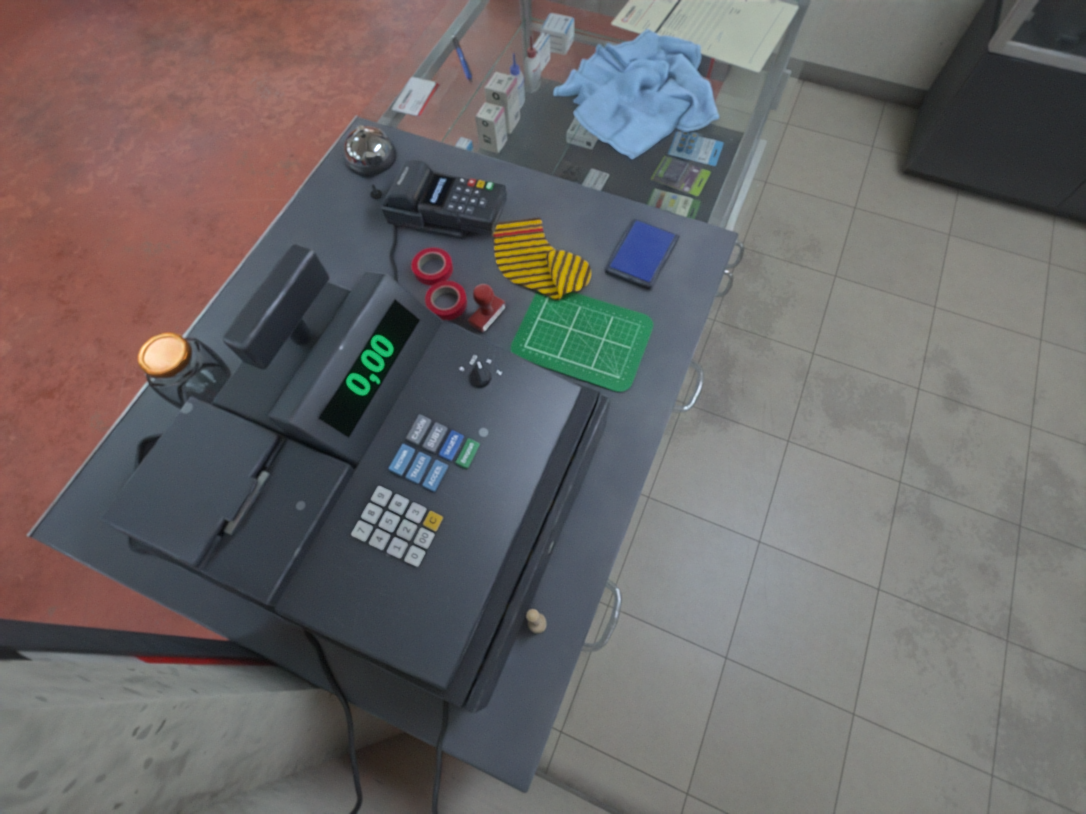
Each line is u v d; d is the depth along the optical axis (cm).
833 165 221.9
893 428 178.1
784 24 110.4
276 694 57.1
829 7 215.2
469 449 61.3
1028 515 166.4
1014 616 155.6
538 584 68.3
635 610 158.6
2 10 273.6
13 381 192.3
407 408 62.1
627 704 149.4
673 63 105.7
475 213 87.4
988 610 156.4
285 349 65.5
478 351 65.7
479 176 96.8
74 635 44.4
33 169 231.3
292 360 64.9
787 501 169.7
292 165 228.8
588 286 87.3
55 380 192.1
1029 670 150.3
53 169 231.0
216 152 232.6
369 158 94.7
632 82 100.8
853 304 196.5
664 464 175.2
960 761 142.6
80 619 161.2
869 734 145.3
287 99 244.1
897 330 192.0
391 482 59.4
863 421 179.3
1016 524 165.5
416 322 63.5
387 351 61.2
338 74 249.7
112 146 235.4
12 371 193.9
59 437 183.7
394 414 61.6
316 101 243.2
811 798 140.2
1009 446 174.9
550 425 64.7
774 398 183.2
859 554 163.1
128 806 41.4
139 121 240.9
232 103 244.0
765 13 111.9
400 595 56.2
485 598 57.7
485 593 57.8
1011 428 177.2
